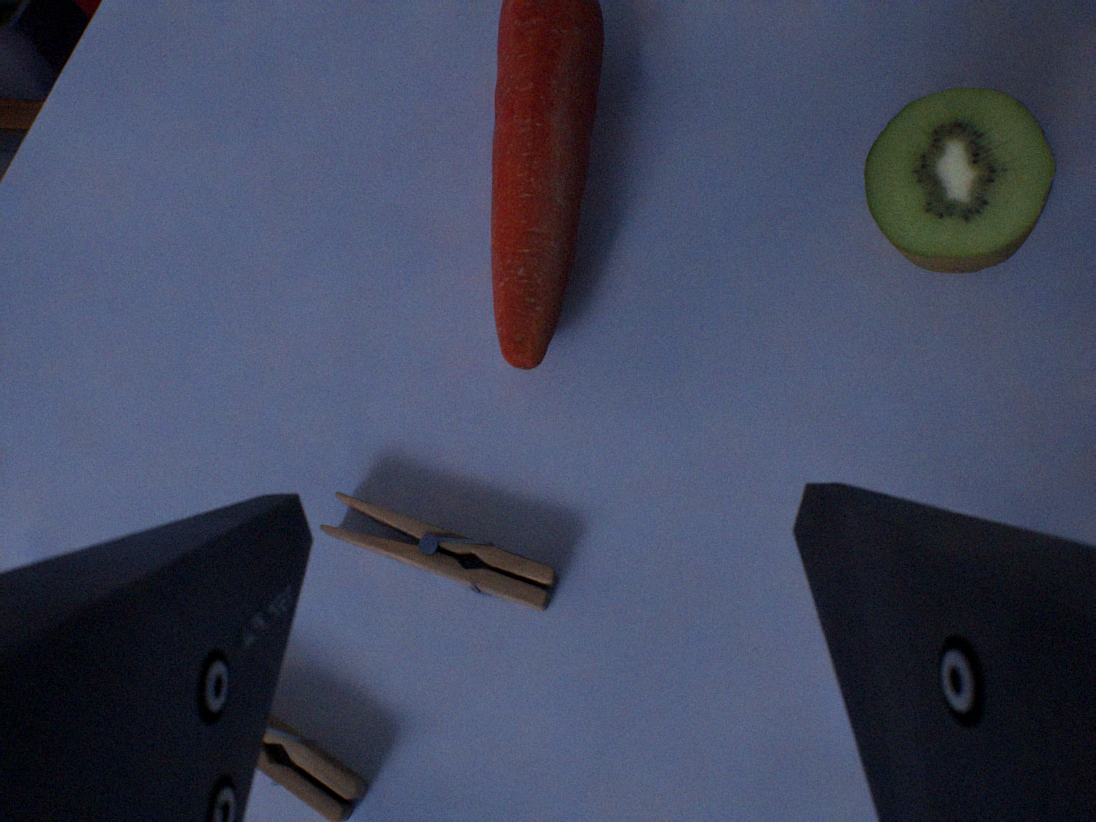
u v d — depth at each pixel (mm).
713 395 268
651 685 235
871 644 99
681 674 235
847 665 108
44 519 275
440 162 318
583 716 233
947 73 311
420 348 286
